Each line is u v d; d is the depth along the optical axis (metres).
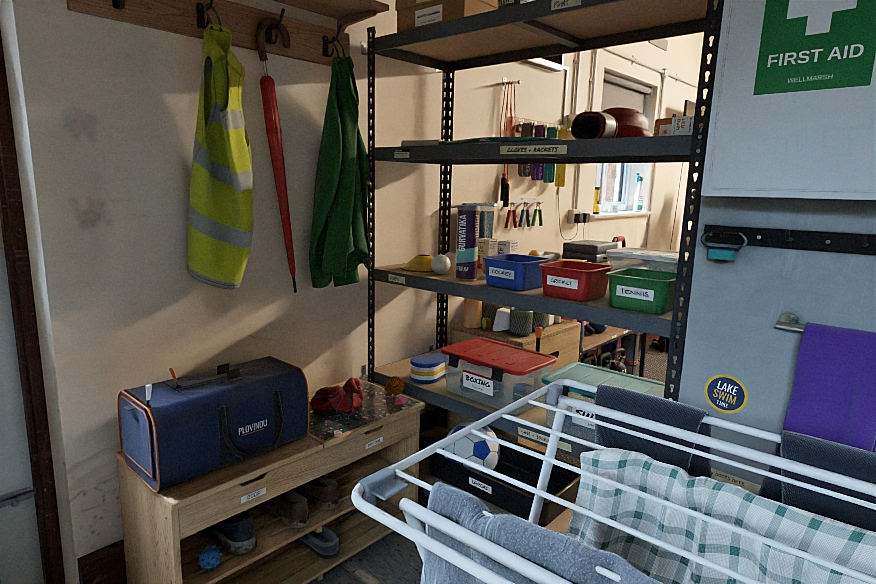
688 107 4.218
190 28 1.602
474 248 1.918
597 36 1.902
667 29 1.763
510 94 2.787
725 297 1.261
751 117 1.053
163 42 1.573
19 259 1.514
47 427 1.621
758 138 1.050
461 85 2.510
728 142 1.084
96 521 1.629
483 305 2.616
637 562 0.718
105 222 1.530
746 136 1.062
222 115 1.535
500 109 2.745
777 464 0.733
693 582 0.650
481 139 1.775
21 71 1.353
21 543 1.668
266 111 1.776
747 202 1.208
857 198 0.964
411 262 2.159
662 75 4.075
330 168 1.875
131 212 1.575
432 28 1.831
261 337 1.940
